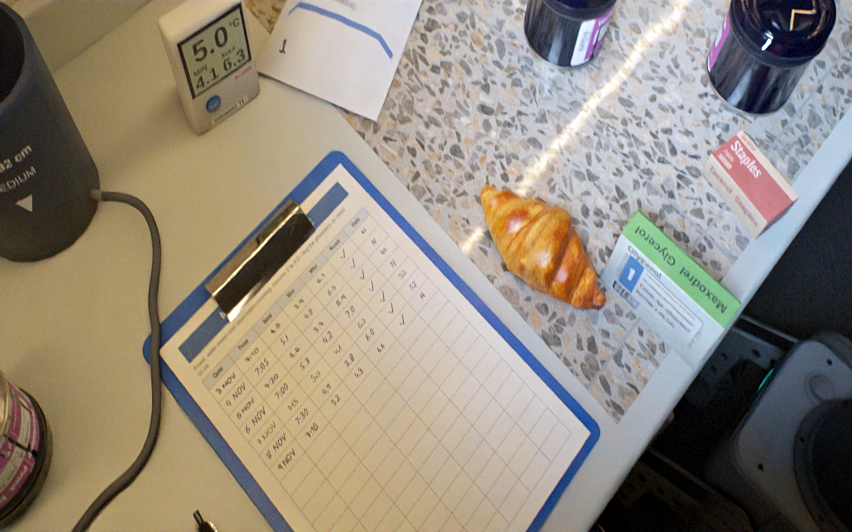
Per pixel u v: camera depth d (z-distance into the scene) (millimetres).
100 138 688
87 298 627
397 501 568
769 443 1131
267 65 722
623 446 598
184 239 652
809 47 662
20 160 554
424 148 699
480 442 589
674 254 592
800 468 1111
